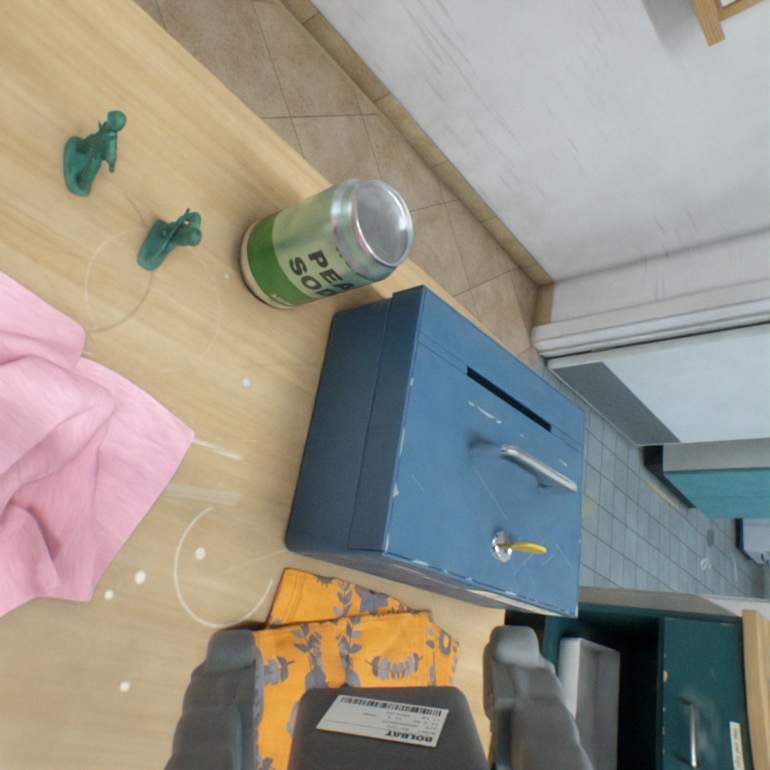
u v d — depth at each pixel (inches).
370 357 18.42
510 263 106.10
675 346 96.38
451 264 92.93
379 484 16.24
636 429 125.81
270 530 17.51
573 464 23.42
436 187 92.87
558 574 21.42
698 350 95.63
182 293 16.53
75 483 13.48
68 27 15.25
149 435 15.21
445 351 18.49
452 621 22.78
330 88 78.53
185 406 16.12
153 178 16.40
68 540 12.99
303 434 18.87
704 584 154.45
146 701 14.33
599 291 103.57
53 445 12.38
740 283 88.79
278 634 16.65
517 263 107.71
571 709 64.10
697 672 56.01
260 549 17.18
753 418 112.26
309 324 19.70
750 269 88.79
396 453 16.28
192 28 64.11
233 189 18.27
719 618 57.45
